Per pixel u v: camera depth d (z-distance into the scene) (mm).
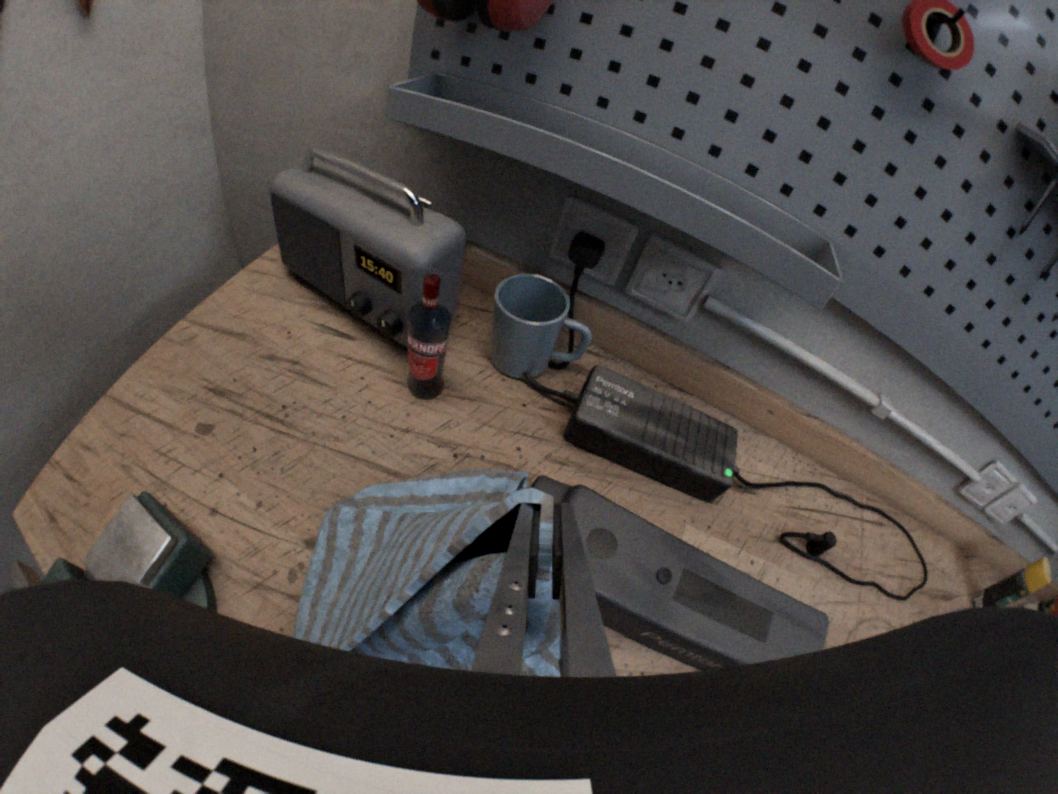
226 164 654
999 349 301
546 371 533
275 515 356
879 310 366
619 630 351
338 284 469
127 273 575
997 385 324
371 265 416
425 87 391
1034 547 413
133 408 368
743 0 240
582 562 98
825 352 449
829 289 307
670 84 323
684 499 464
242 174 655
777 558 437
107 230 491
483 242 560
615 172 327
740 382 514
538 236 520
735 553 433
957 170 234
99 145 393
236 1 392
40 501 260
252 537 336
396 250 390
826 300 315
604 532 346
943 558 476
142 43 354
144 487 325
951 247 281
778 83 279
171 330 441
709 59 292
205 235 730
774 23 243
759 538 450
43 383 446
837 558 449
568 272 539
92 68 296
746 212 372
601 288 534
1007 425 339
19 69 167
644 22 290
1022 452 340
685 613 314
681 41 290
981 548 471
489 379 508
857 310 380
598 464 469
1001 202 221
